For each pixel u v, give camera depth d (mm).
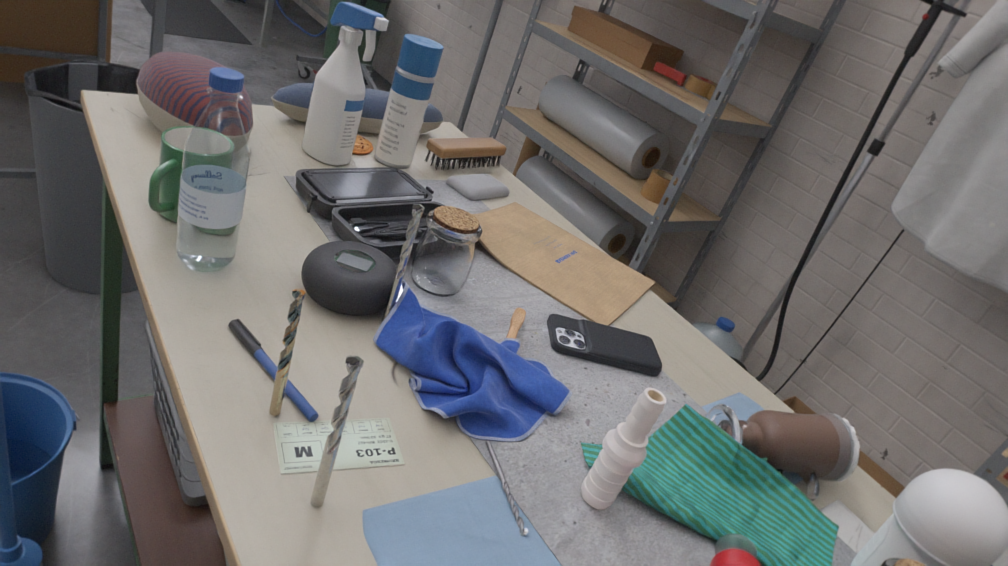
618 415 710
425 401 633
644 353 805
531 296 871
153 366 1201
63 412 1159
